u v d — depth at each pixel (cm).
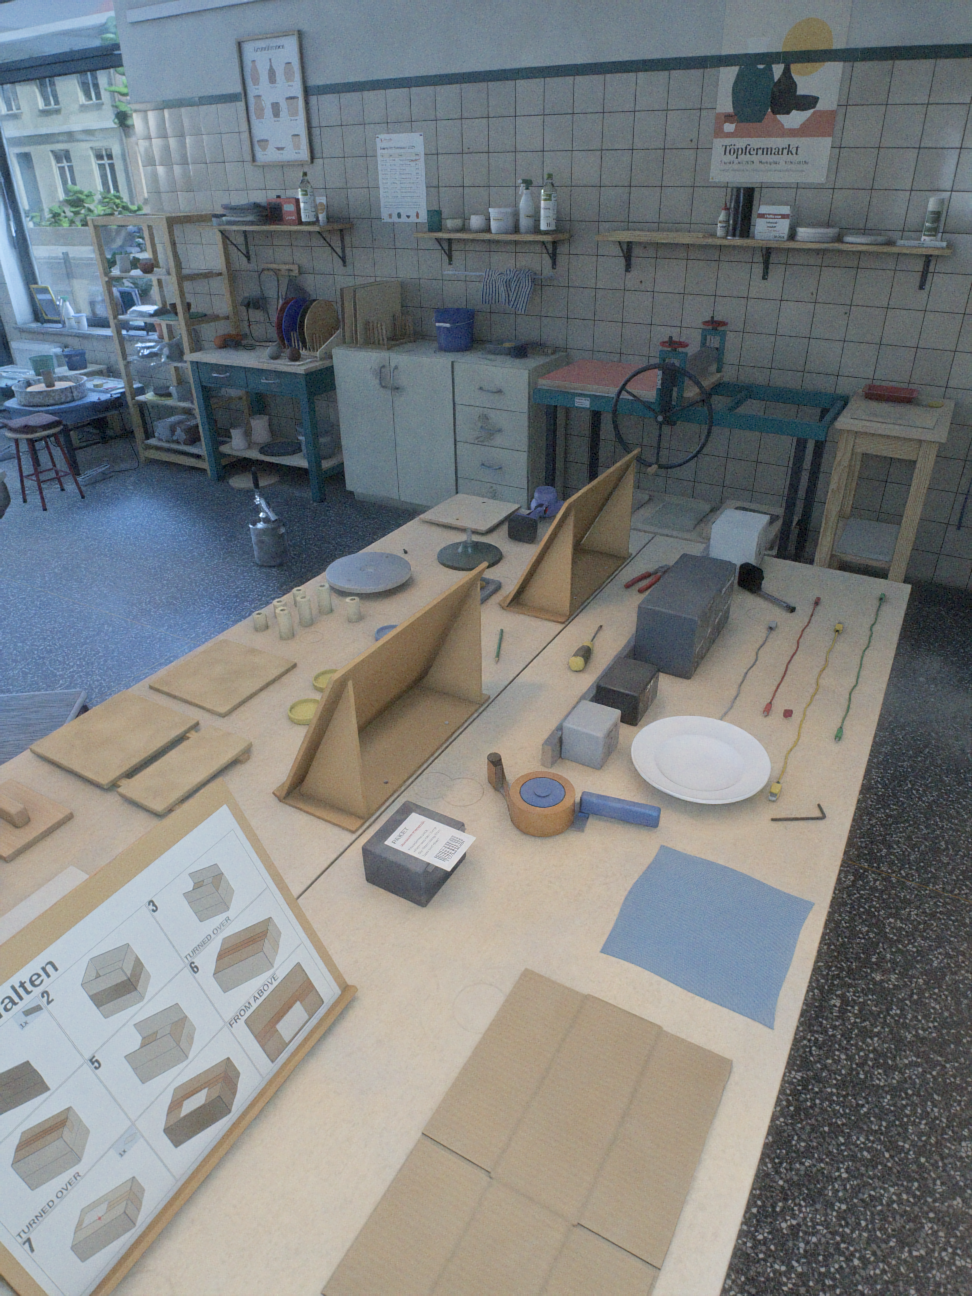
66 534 453.5
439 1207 83.0
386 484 467.6
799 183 338.7
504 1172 86.0
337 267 470.5
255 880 98.5
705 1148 88.5
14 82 553.1
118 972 83.9
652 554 225.7
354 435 462.9
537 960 110.6
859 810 251.0
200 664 176.1
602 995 105.7
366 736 153.7
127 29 466.2
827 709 160.7
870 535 356.9
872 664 174.9
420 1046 99.7
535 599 196.3
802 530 392.0
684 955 110.8
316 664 177.8
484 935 114.4
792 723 156.8
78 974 80.8
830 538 336.7
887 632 186.8
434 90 396.1
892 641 183.2
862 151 322.5
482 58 378.1
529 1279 77.2
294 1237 81.2
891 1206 153.3
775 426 324.4
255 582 396.2
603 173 375.7
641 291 392.0
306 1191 85.1
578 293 407.8
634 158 366.1
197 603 377.8
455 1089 94.1
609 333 409.3
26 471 553.6
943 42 293.8
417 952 112.0
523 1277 77.3
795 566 218.1
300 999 100.0
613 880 122.9
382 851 118.5
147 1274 78.1
